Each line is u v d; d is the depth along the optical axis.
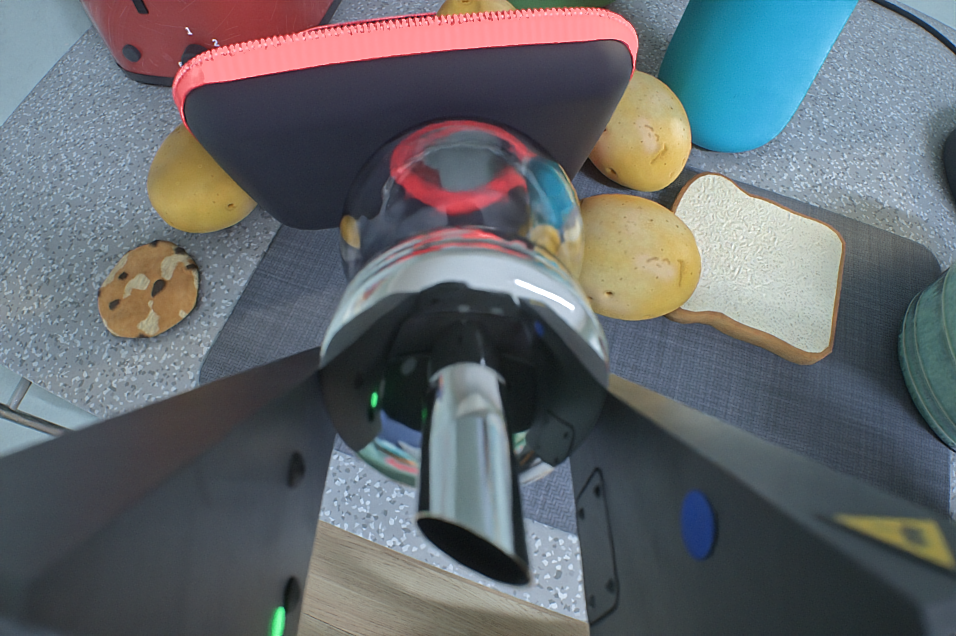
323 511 0.252
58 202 0.325
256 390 0.071
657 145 0.294
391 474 0.099
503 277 0.081
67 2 0.387
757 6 0.249
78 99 0.366
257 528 0.063
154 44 0.325
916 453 0.268
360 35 0.151
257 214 0.323
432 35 0.154
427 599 1.034
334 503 0.254
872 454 0.268
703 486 0.058
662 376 0.284
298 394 0.079
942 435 0.265
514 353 0.085
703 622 0.054
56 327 0.288
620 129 0.297
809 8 0.239
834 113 0.378
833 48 0.412
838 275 0.299
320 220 0.252
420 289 0.081
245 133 0.164
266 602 0.067
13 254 0.308
